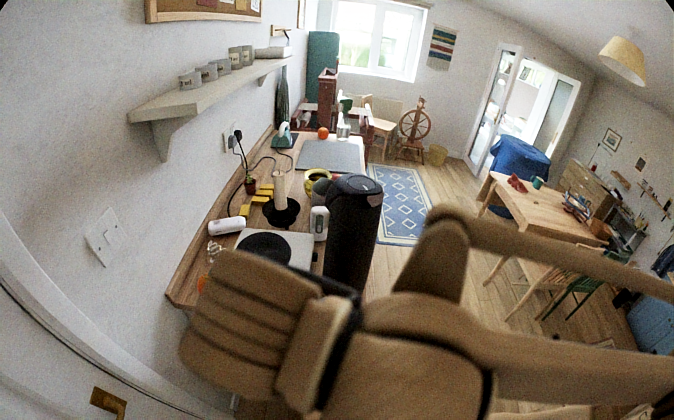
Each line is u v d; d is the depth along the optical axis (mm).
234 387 107
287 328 126
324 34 2057
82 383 272
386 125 3007
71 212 267
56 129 197
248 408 1184
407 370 96
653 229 1527
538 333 1622
